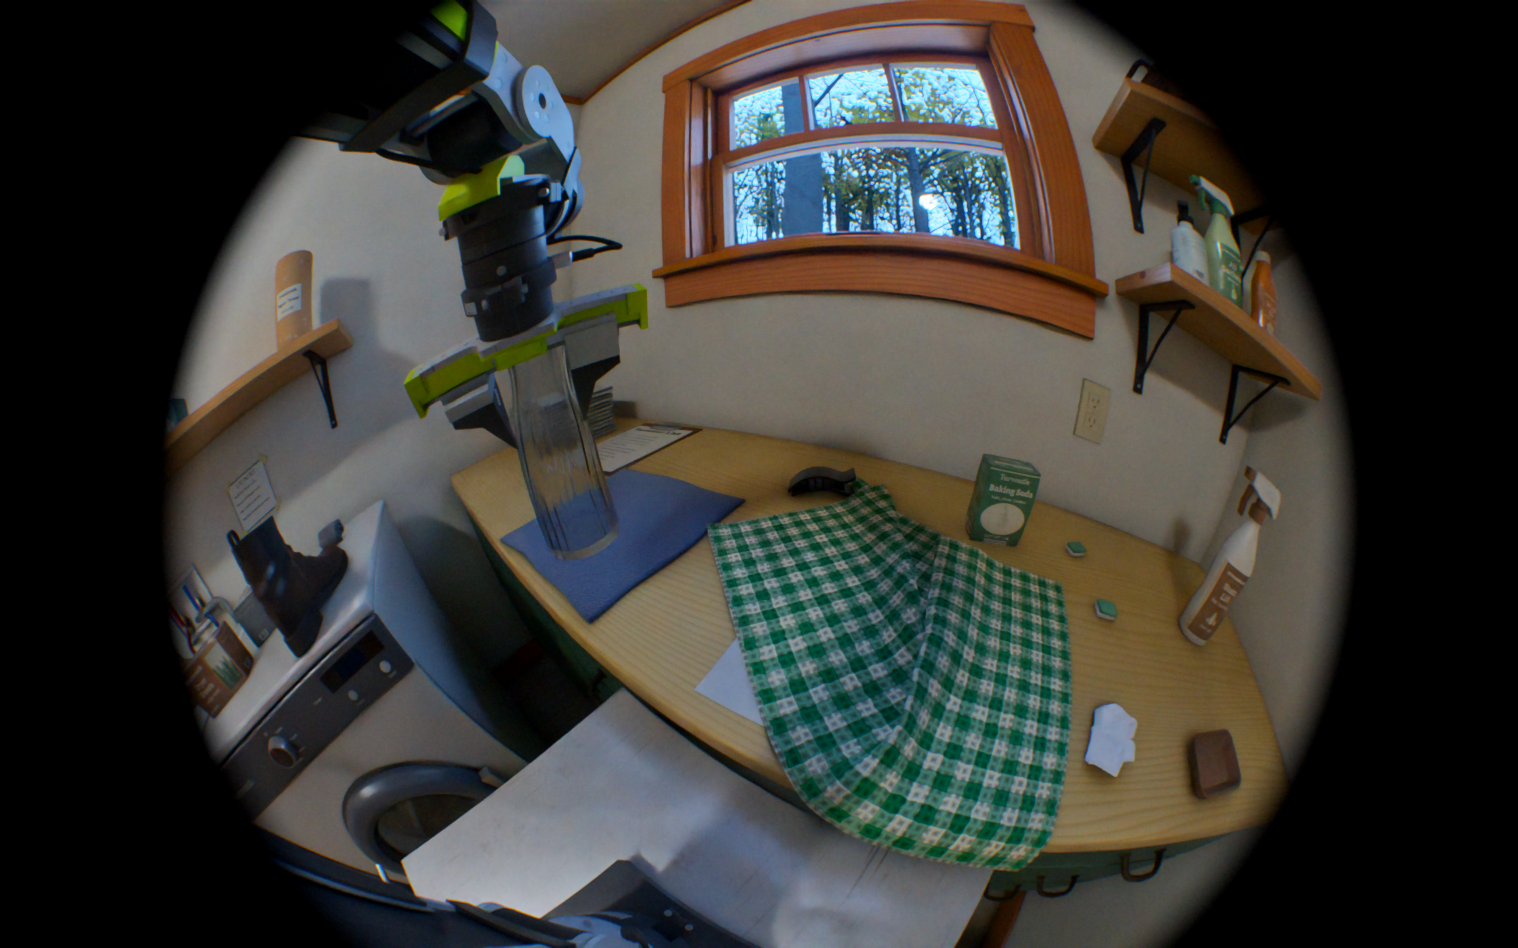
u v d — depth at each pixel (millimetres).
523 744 583
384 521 459
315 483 295
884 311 542
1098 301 273
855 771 178
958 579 337
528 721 942
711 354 801
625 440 842
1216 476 177
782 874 148
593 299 175
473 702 458
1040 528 438
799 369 701
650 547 437
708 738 233
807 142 428
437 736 293
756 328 703
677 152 492
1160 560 301
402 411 561
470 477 740
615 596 355
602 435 920
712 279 673
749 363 759
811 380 699
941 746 192
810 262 547
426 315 517
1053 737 161
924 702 215
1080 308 300
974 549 384
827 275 546
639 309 198
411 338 503
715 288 682
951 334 493
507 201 76
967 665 252
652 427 928
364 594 216
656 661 288
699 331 784
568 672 874
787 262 569
